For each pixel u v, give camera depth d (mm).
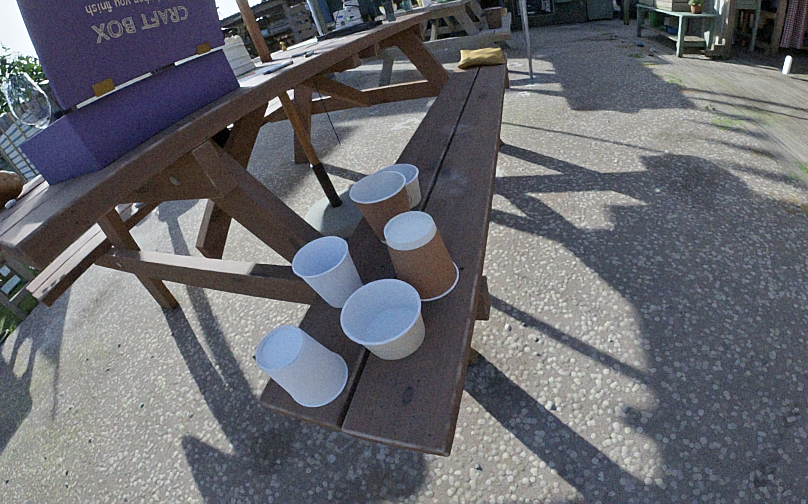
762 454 403
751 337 607
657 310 750
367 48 948
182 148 381
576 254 975
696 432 491
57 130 288
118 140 340
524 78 2581
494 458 562
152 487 543
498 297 909
